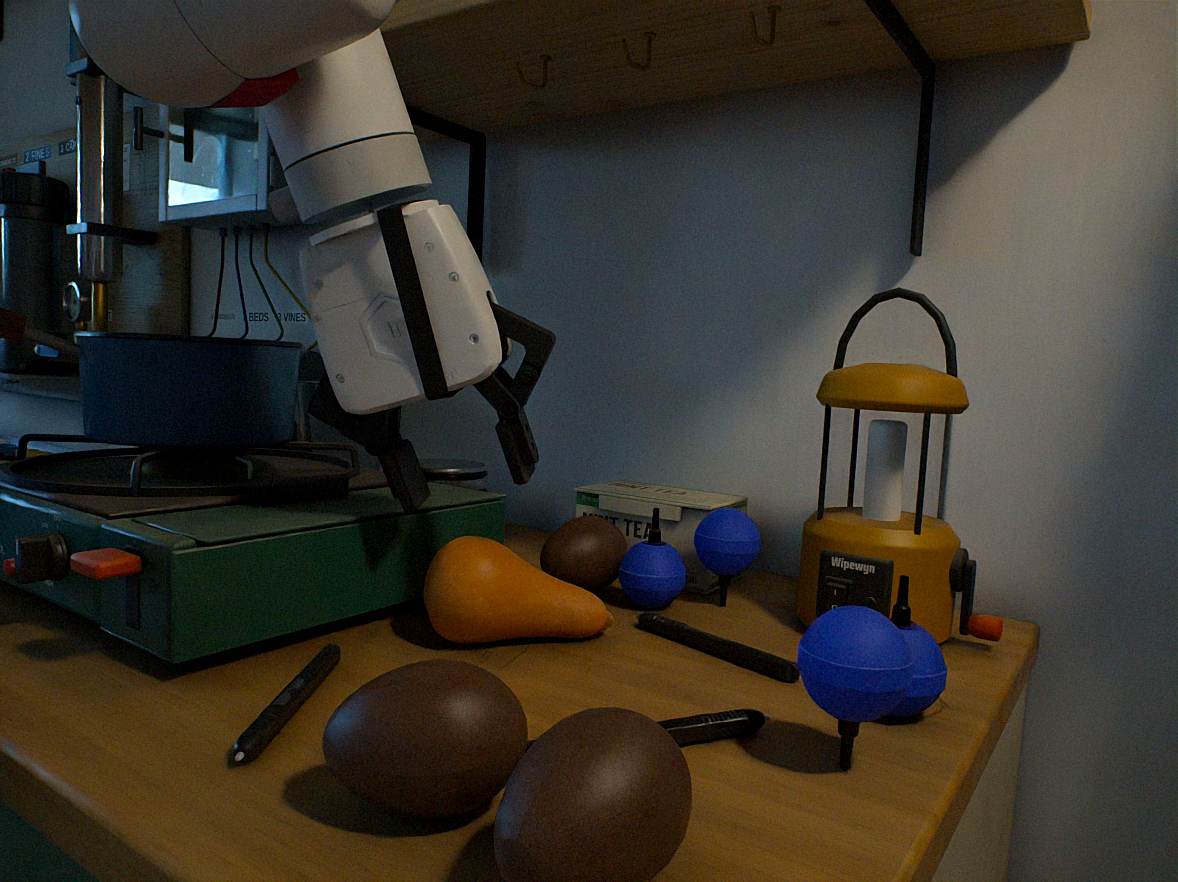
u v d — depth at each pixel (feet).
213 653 1.461
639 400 2.723
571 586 1.737
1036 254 2.043
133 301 4.460
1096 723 2.015
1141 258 1.919
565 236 2.862
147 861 0.948
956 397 1.772
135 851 0.963
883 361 2.269
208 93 1.240
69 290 4.332
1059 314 2.021
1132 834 1.982
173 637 1.399
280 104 1.380
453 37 2.111
